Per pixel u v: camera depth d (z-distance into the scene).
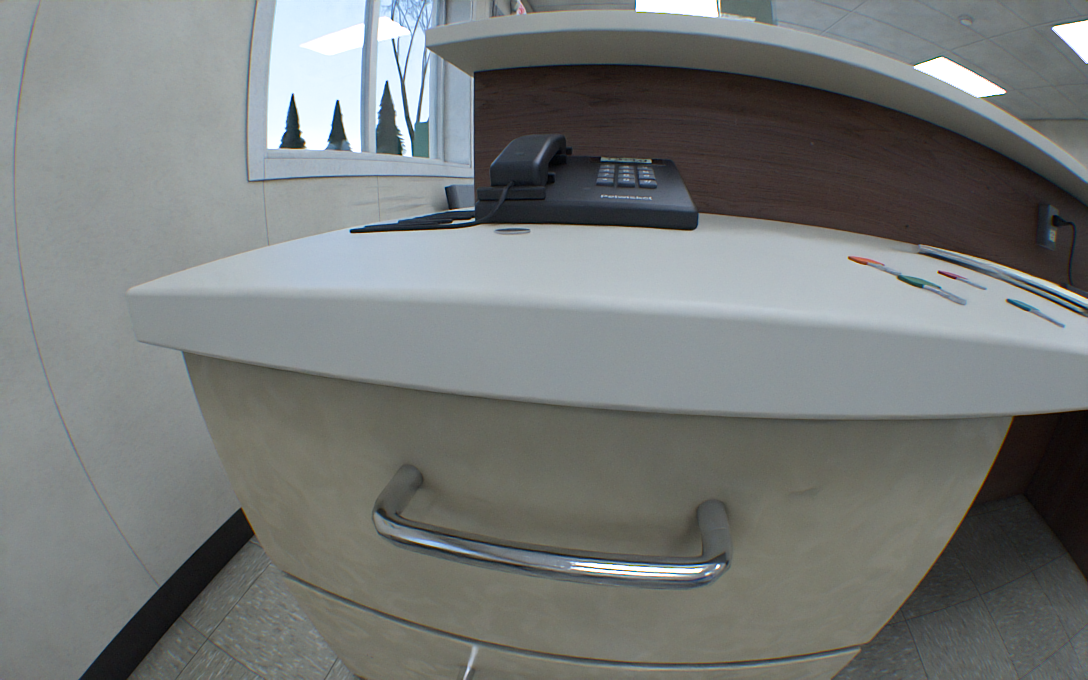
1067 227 0.416
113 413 0.461
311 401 0.169
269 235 0.884
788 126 0.590
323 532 0.208
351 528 0.198
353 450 0.174
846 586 0.154
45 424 0.300
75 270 0.367
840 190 0.606
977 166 0.489
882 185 0.579
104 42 0.279
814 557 0.149
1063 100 1.065
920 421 0.118
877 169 0.571
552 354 0.116
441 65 1.977
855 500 0.135
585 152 0.683
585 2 2.966
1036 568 0.406
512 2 2.505
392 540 0.132
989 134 0.397
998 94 1.950
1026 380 0.082
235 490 0.220
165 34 0.411
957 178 0.518
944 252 0.336
